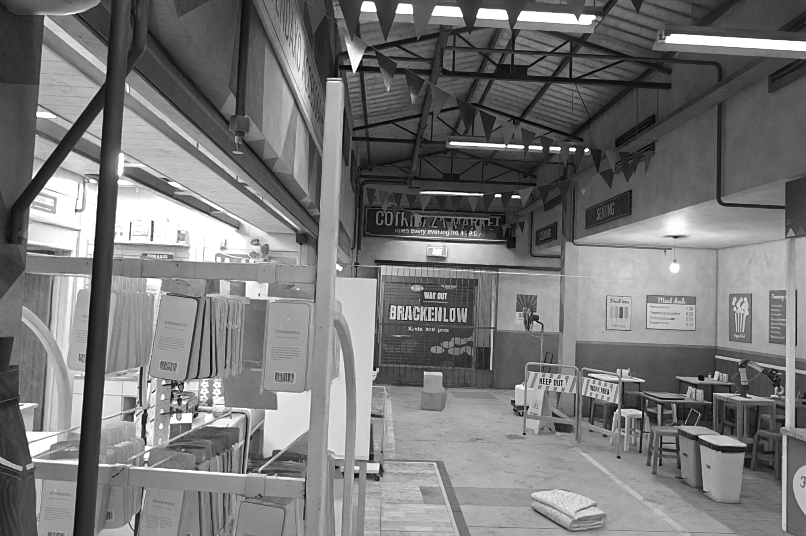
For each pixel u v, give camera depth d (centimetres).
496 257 1150.9
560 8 322.6
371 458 333.9
